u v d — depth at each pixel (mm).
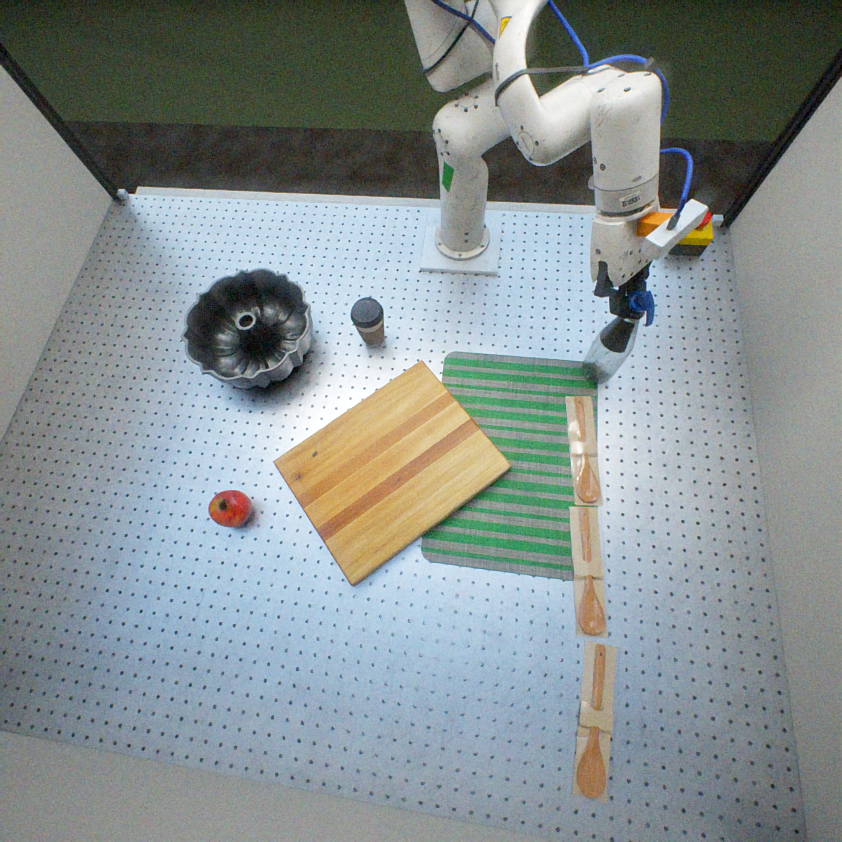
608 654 761
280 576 845
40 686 809
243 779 733
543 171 2365
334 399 963
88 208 1143
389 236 1104
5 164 939
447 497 839
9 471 960
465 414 894
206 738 762
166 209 1189
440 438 880
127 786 657
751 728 712
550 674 758
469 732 737
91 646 826
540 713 739
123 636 828
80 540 896
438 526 854
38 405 1011
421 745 736
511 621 790
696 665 747
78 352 1052
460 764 723
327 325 1028
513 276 1038
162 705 784
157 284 1105
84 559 883
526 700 747
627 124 523
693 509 832
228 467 927
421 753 732
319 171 2482
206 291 967
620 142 538
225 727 771
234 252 1122
